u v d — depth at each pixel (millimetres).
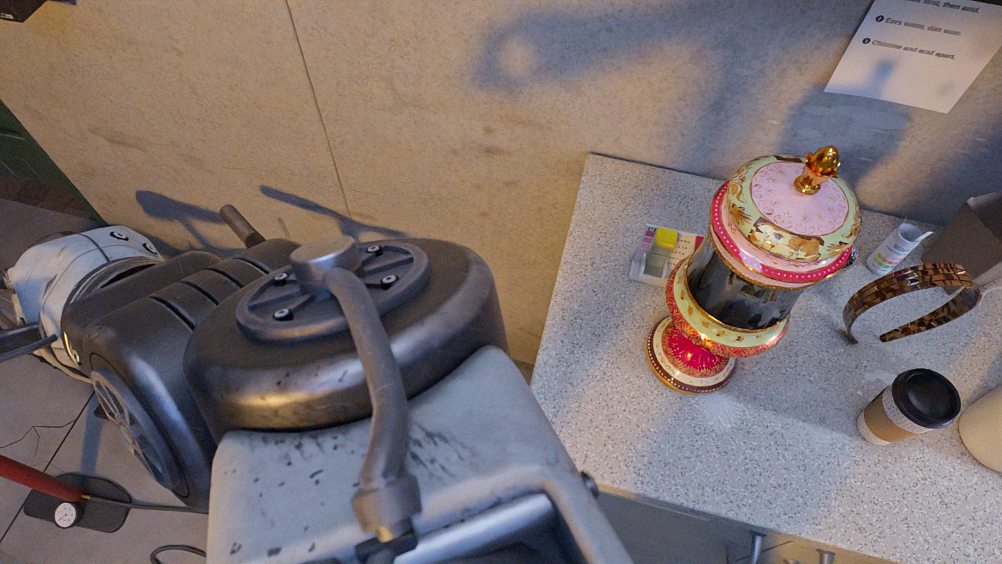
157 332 169
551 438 106
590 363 737
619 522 881
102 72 1094
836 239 466
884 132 766
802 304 781
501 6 767
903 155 786
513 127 937
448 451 102
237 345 125
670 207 865
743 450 680
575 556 94
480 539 96
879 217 857
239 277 191
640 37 751
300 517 95
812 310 776
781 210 475
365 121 1017
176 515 1438
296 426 112
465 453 101
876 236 839
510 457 99
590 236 838
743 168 506
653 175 897
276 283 147
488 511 98
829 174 455
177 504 1451
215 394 116
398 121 995
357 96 972
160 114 1154
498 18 783
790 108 776
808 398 713
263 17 886
